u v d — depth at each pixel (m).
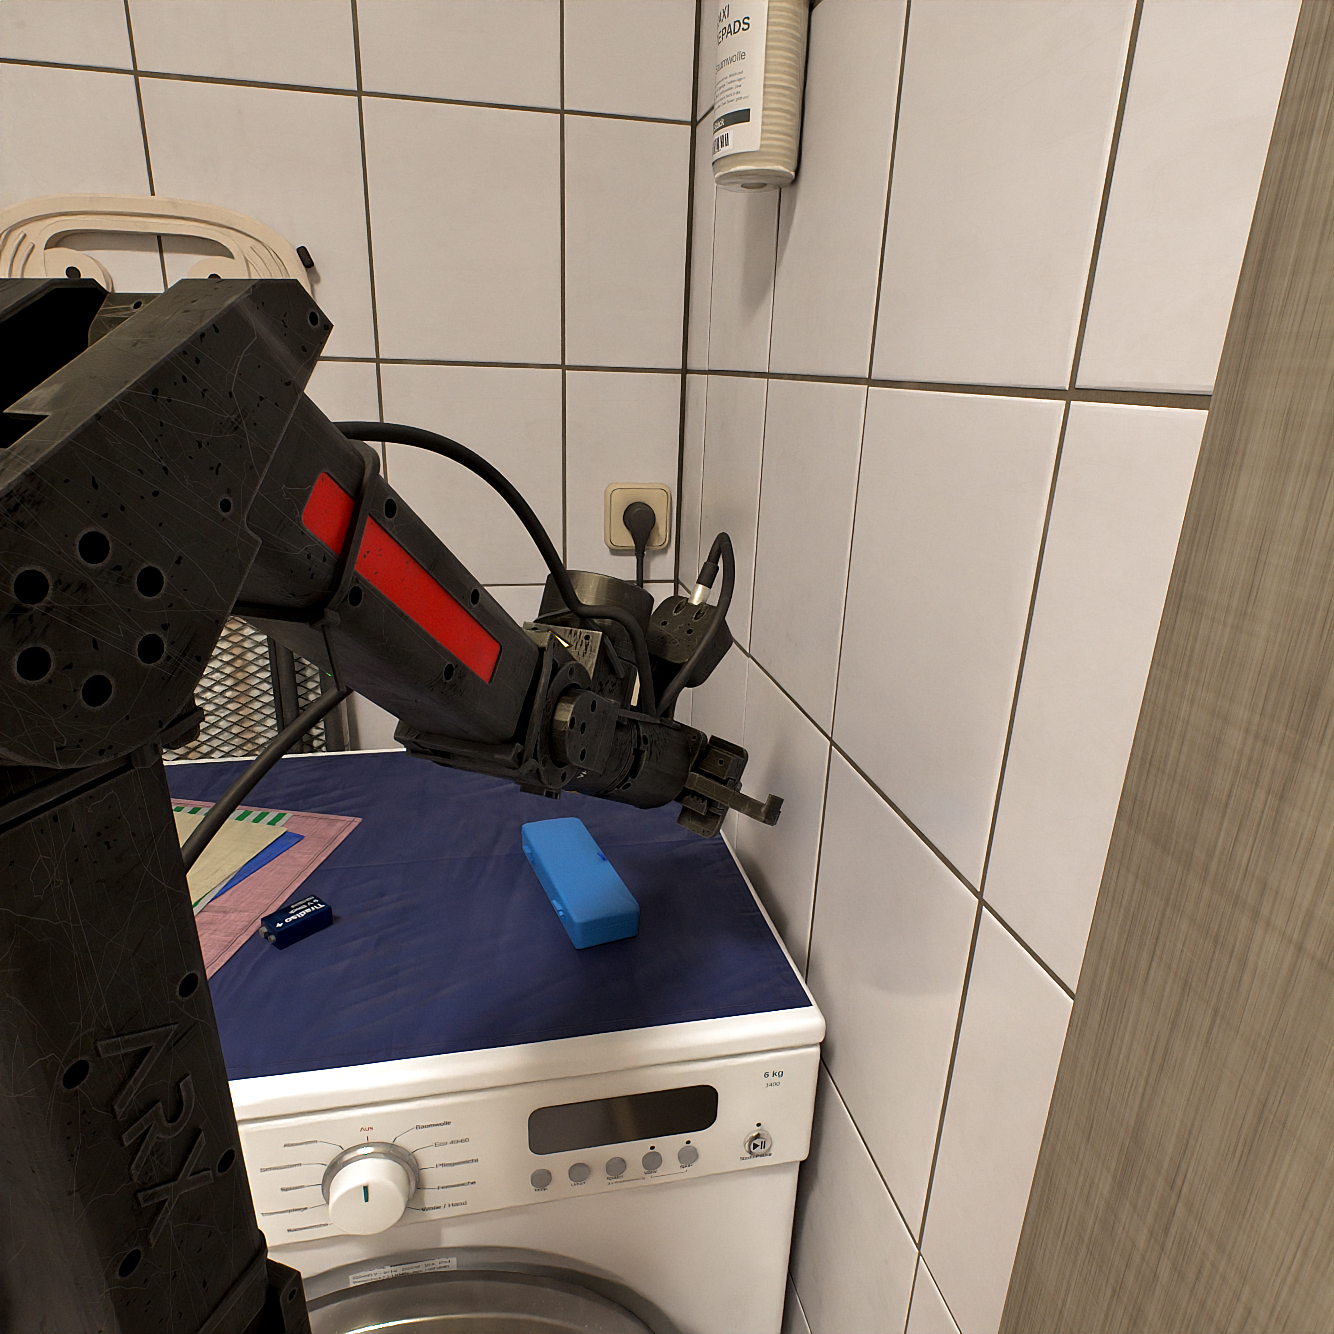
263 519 0.219
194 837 0.329
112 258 0.873
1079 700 0.374
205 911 0.700
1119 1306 0.320
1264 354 0.250
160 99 0.840
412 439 0.332
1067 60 0.367
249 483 0.193
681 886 0.758
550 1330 0.604
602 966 0.654
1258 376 0.252
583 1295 0.639
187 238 0.881
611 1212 0.641
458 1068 0.559
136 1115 0.208
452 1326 0.583
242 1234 0.249
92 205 0.839
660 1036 0.589
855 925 0.611
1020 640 0.414
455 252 0.934
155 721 0.178
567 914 0.674
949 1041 0.492
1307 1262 0.241
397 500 0.270
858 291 0.569
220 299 0.183
